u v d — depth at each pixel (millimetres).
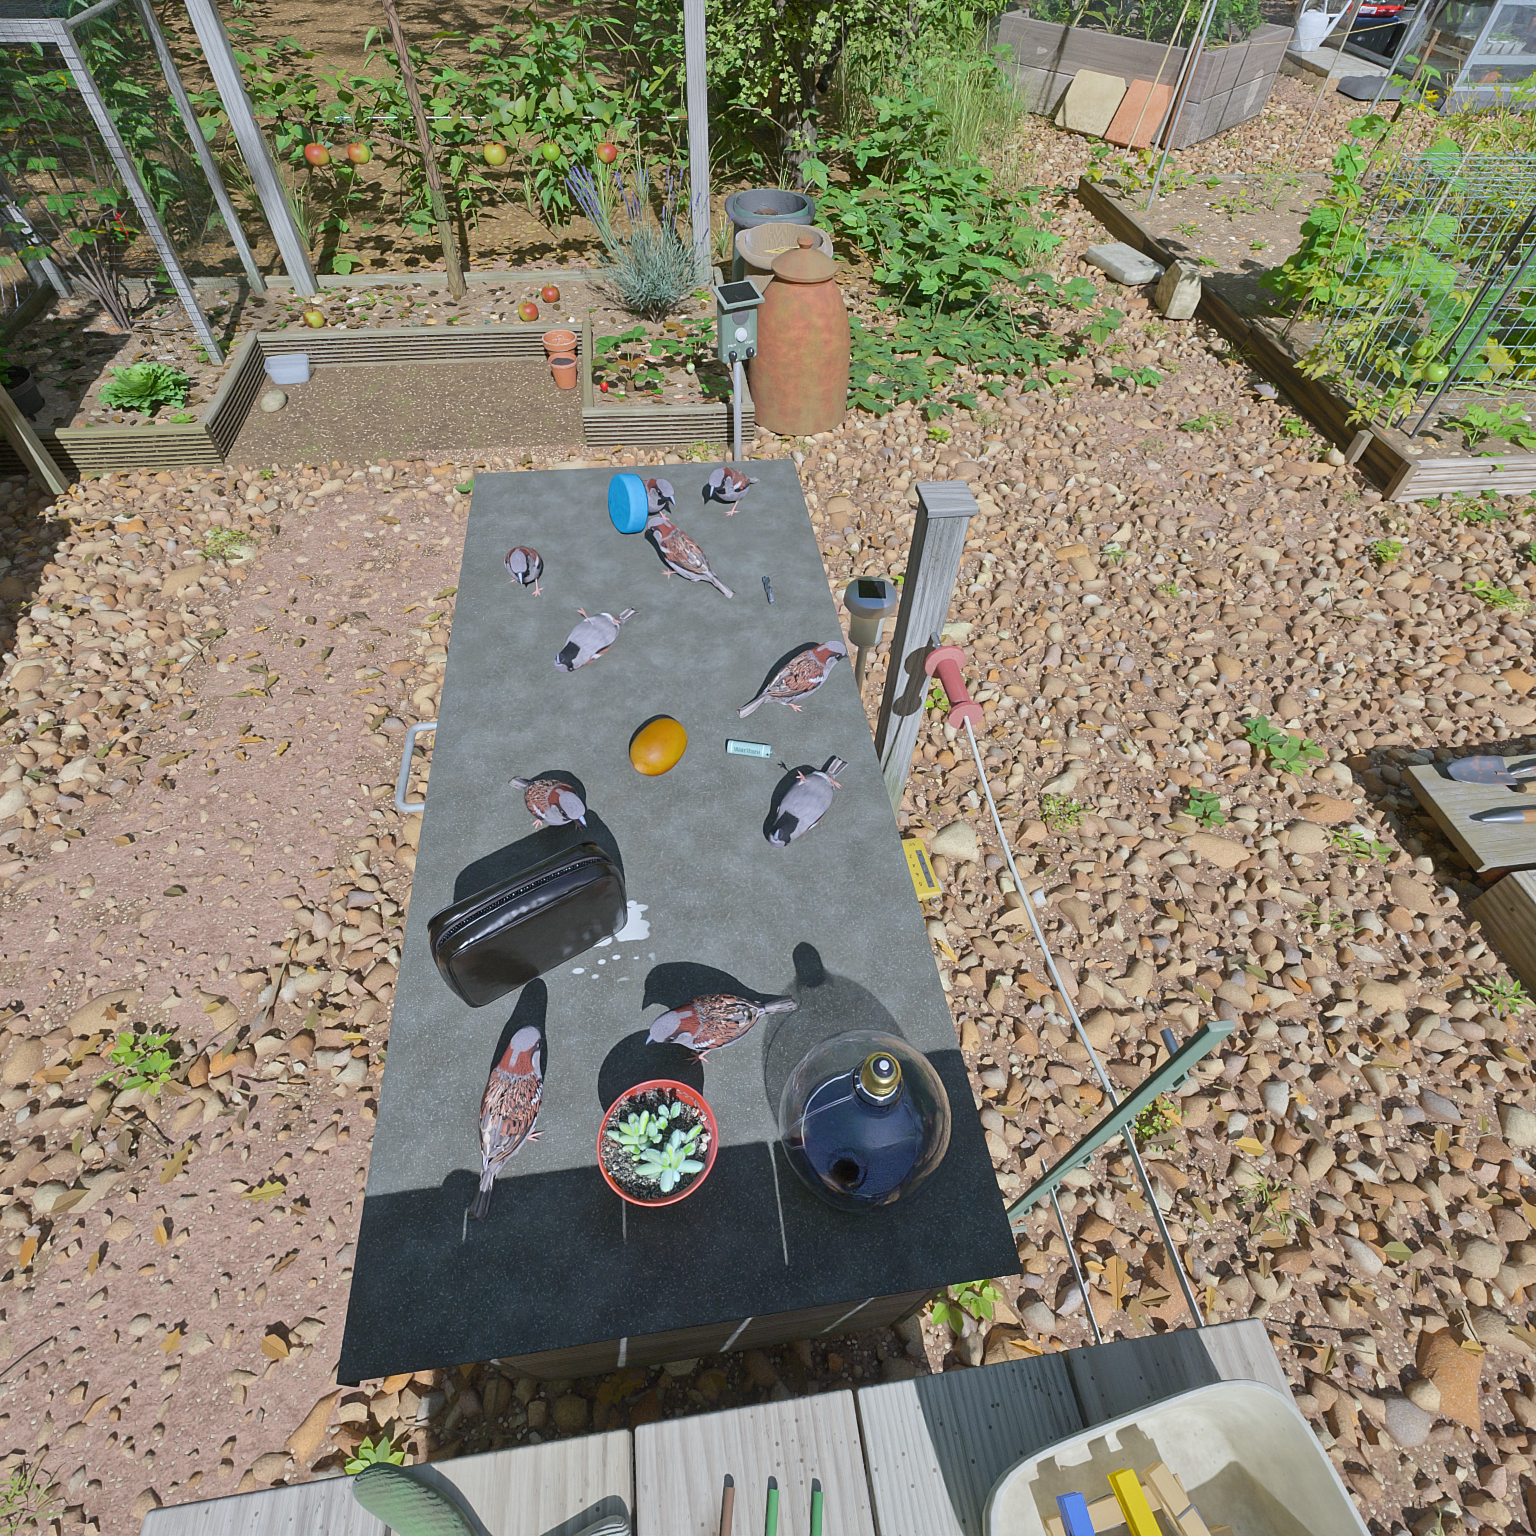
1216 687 1900
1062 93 4735
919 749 1745
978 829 1646
